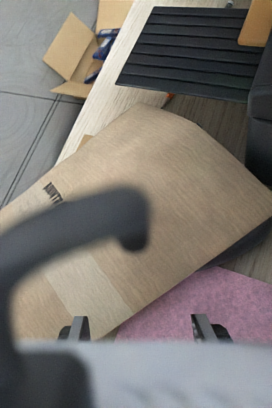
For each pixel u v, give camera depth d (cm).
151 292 34.7
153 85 41.1
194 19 43.4
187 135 38.7
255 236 34.2
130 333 37.0
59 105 174.2
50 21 207.7
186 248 35.0
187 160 37.5
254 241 34.3
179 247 35.2
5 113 185.6
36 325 36.7
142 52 43.7
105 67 56.1
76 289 36.6
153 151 39.4
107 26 169.2
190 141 38.3
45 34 203.9
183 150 38.1
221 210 35.0
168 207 36.5
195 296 36.4
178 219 35.9
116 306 35.2
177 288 37.4
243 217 34.3
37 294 37.4
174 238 35.6
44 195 45.2
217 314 34.9
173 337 35.4
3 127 181.2
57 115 171.6
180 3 56.7
